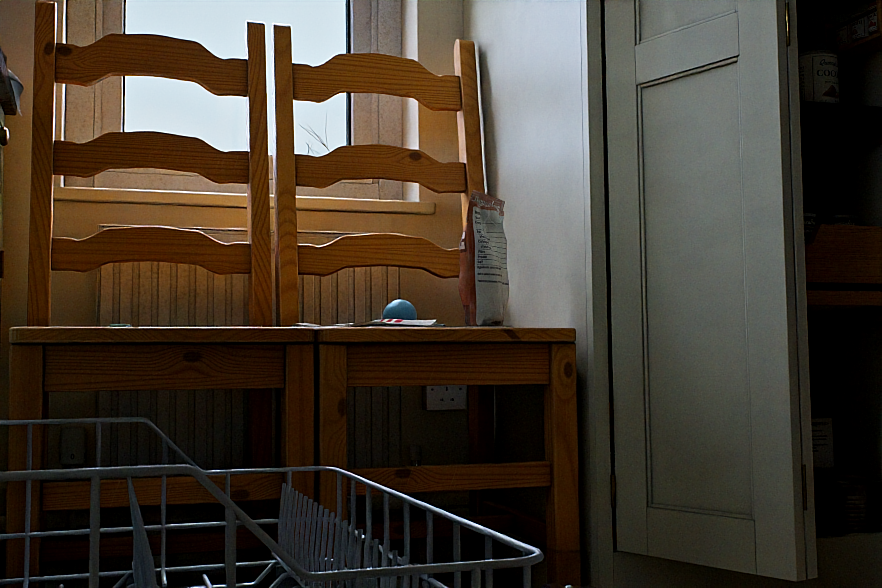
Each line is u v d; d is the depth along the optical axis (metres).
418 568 0.481
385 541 0.796
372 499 2.104
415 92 2.071
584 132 1.670
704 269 1.511
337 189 2.256
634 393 1.596
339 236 2.042
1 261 1.890
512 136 1.965
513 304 1.949
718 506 1.477
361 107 2.301
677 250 1.552
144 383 1.446
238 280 1.971
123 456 1.885
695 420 1.514
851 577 1.744
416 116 2.212
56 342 1.398
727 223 1.483
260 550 1.852
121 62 1.903
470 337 1.578
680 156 1.554
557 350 1.629
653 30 1.605
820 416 2.135
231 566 0.455
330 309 2.021
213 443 1.935
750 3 1.457
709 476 1.491
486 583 0.586
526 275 1.891
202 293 1.949
